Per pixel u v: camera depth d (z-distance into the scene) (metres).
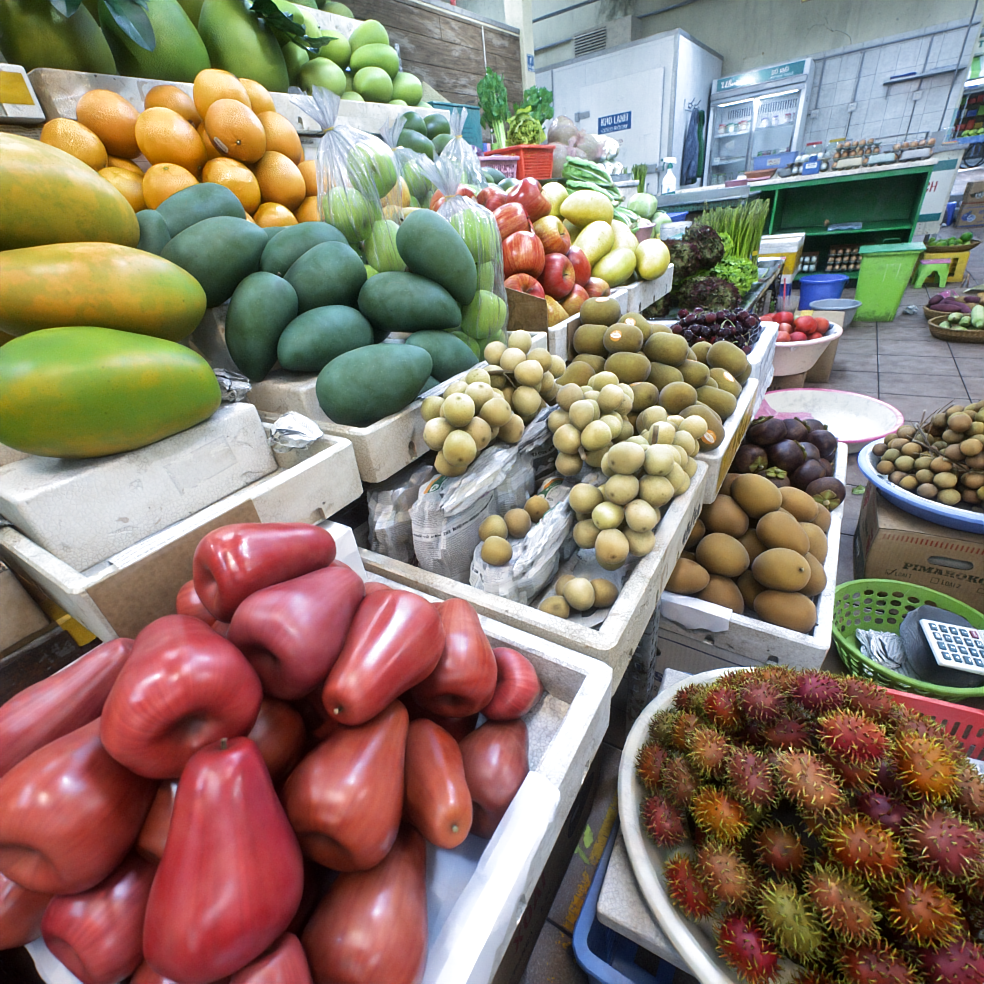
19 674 0.401
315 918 0.258
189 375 0.472
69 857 0.220
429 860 0.359
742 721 0.522
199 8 1.071
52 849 0.217
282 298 0.589
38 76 0.779
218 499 0.544
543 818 0.328
